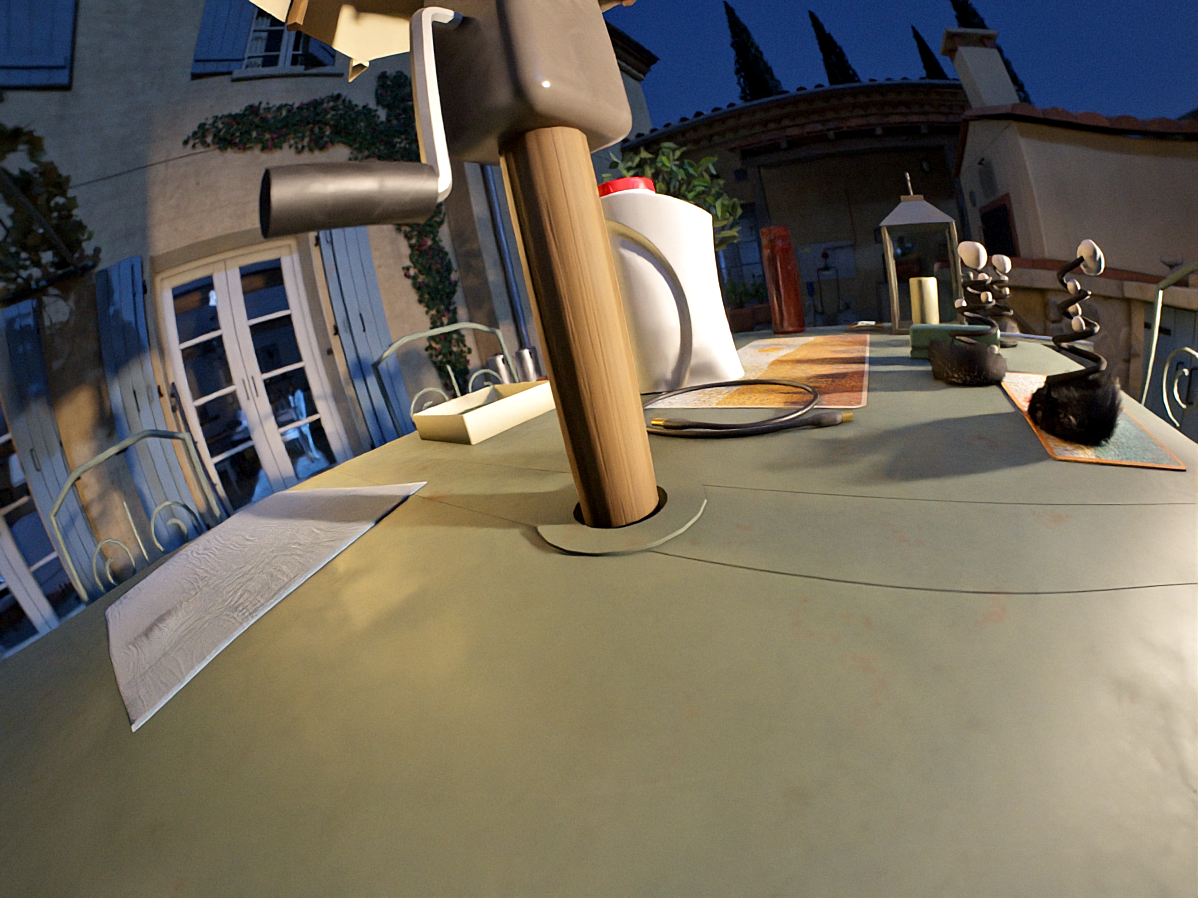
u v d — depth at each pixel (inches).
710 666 4.12
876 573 4.74
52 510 7.38
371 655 5.01
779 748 2.90
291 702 3.93
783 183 168.86
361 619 5.90
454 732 3.67
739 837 2.13
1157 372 17.21
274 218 2.74
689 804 2.57
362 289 99.65
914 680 3.01
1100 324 28.34
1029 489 4.93
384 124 96.48
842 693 3.25
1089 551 2.93
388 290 112.18
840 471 7.71
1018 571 3.56
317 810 2.31
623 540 7.00
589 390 6.80
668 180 54.36
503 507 9.49
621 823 2.49
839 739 2.76
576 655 4.70
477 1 3.65
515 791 2.91
